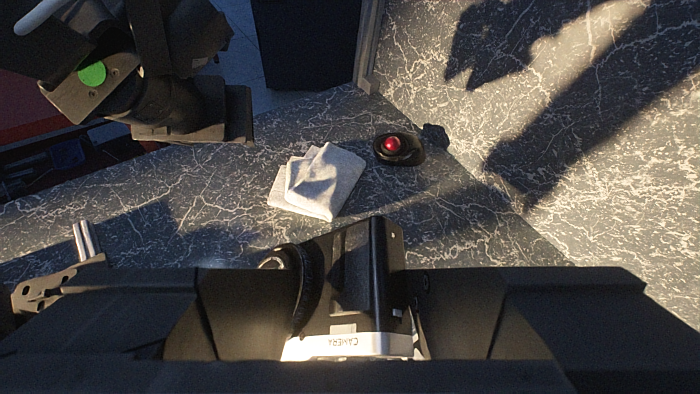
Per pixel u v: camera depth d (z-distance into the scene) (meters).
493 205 0.606
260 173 0.588
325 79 1.938
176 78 0.254
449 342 0.076
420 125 0.718
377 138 0.643
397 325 0.116
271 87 1.918
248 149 0.622
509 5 0.433
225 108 0.304
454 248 0.536
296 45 1.701
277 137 0.652
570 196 0.492
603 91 0.389
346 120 0.711
